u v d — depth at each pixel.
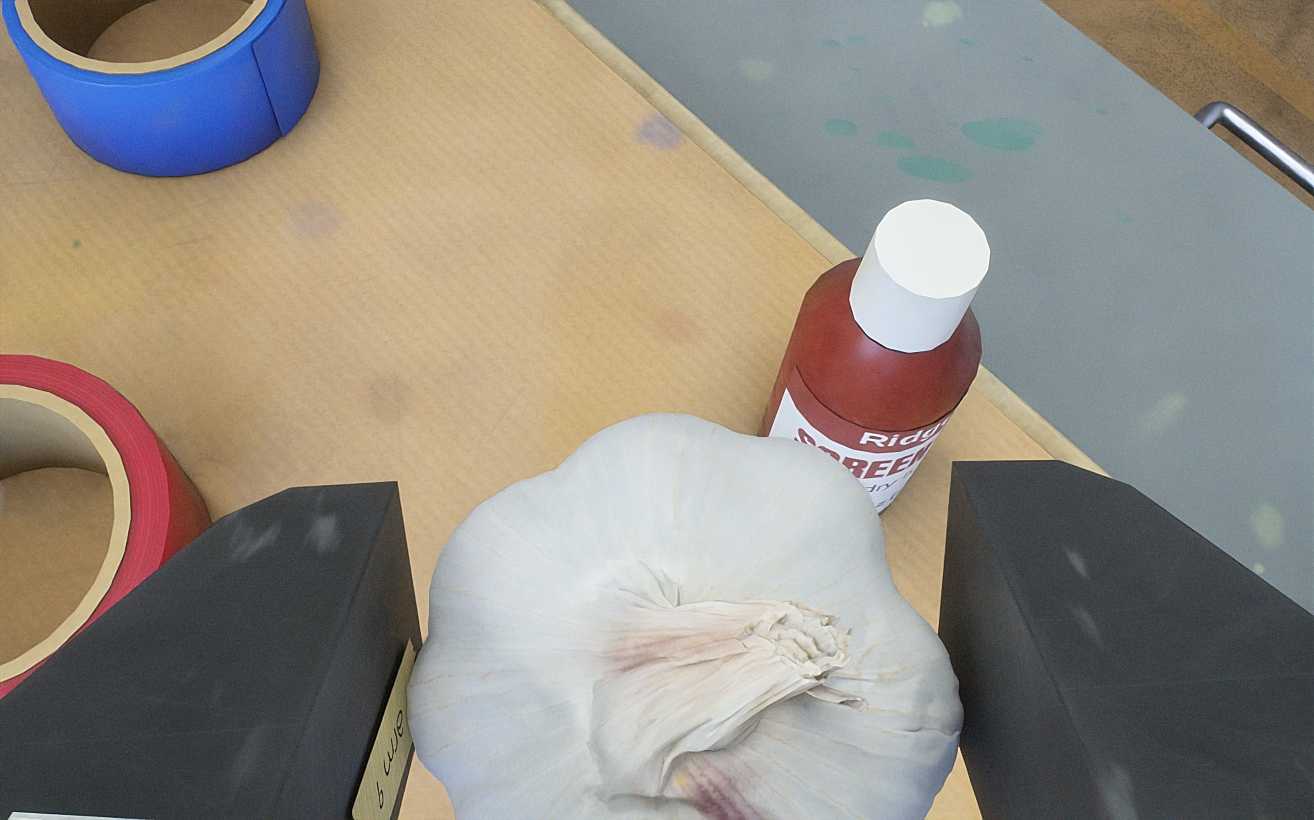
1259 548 0.529
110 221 0.398
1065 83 0.637
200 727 0.083
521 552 0.100
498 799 0.097
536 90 0.436
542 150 0.424
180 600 0.097
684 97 0.613
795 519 0.102
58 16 0.403
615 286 0.403
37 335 0.378
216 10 0.440
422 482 0.367
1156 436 0.549
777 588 0.097
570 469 0.108
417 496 0.365
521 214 0.412
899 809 0.100
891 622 0.103
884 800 0.098
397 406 0.377
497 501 0.109
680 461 0.103
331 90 0.428
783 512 0.102
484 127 0.427
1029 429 0.396
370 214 0.407
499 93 0.434
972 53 0.641
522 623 0.097
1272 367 0.571
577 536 0.099
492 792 0.098
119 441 0.315
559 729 0.094
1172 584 0.094
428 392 0.380
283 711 0.084
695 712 0.086
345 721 0.092
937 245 0.267
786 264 0.412
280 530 0.105
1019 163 0.612
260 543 0.104
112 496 0.357
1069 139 0.621
